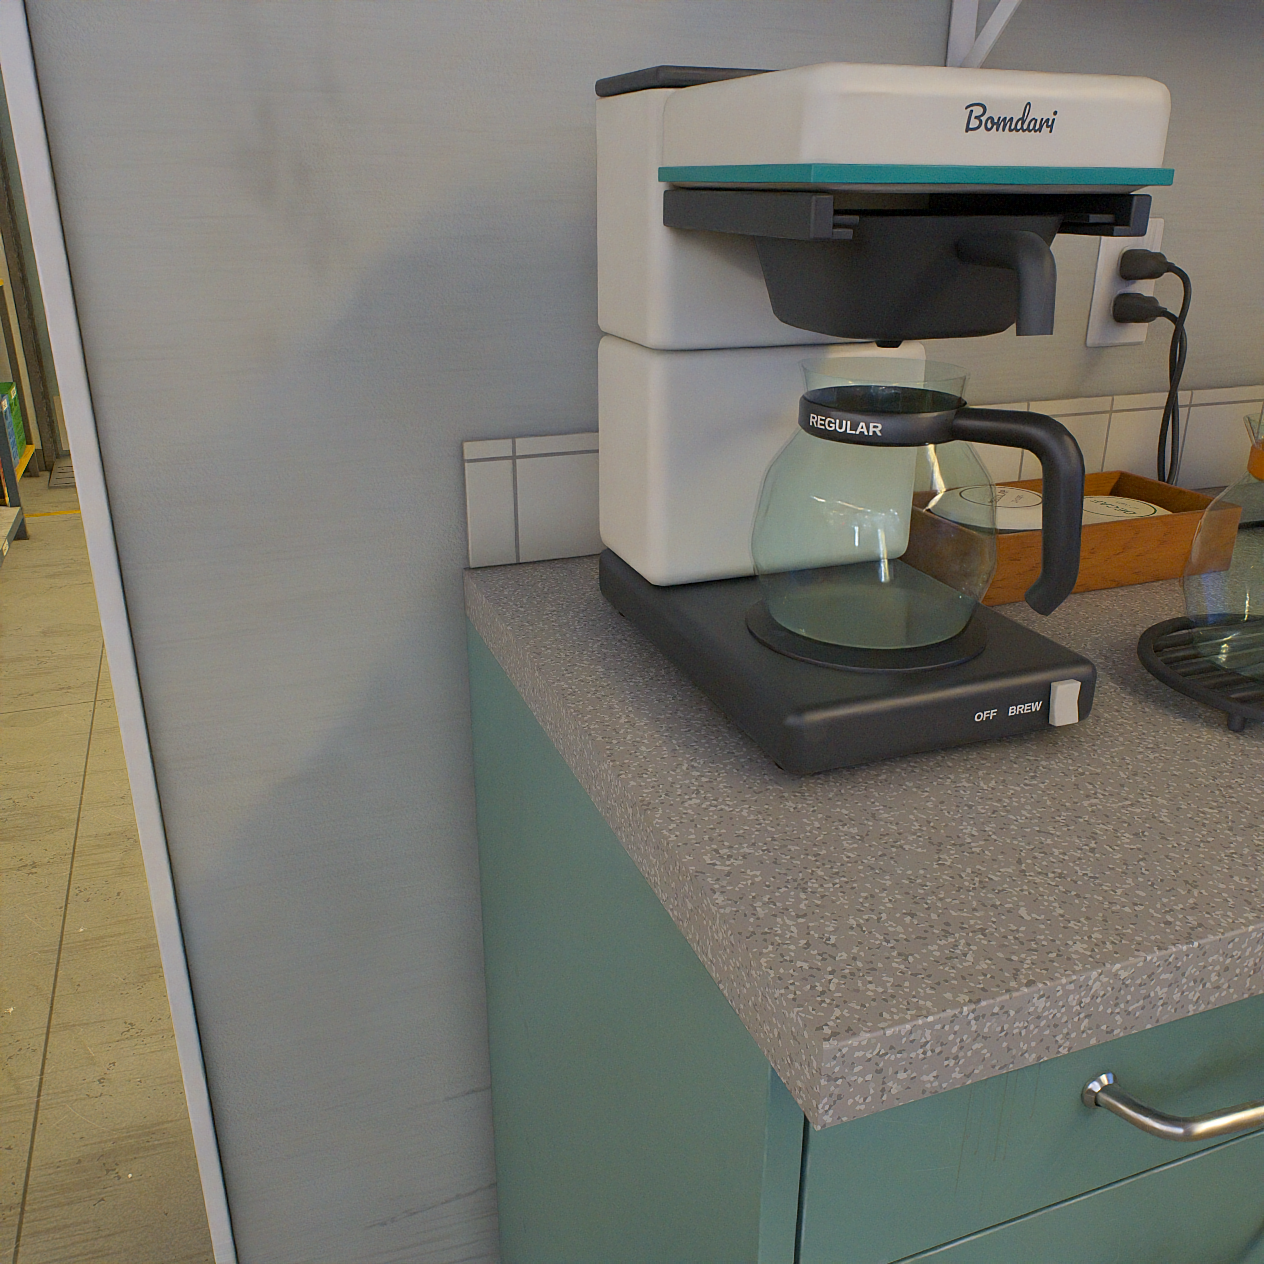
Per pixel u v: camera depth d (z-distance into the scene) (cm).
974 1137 53.8
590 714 68.4
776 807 58.4
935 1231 55.2
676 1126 59.8
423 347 87.2
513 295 88.3
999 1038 45.6
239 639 89.8
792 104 50.3
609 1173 74.1
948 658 64.2
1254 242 112.4
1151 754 64.1
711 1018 52.8
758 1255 51.2
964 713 62.1
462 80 81.7
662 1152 62.7
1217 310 113.7
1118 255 106.5
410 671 95.9
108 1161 151.1
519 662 79.6
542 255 88.0
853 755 60.3
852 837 55.8
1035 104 52.2
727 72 65.3
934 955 47.3
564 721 70.4
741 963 48.6
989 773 61.9
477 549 93.4
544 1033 87.3
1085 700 65.1
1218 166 107.8
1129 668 75.5
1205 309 113.1
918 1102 51.4
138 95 75.0
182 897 95.5
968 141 51.6
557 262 88.6
